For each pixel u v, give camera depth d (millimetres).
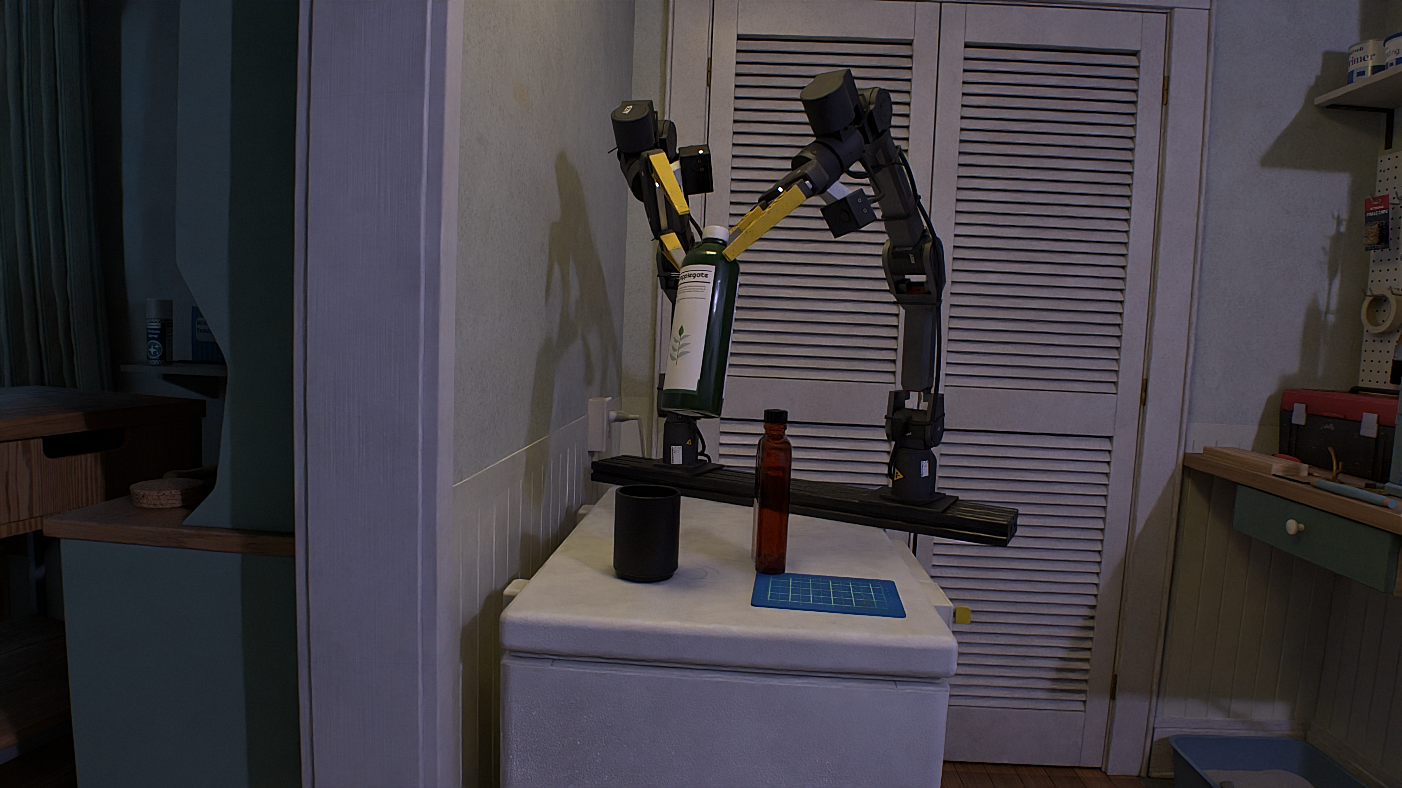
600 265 1719
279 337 914
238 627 932
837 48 1994
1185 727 2065
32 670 1401
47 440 1554
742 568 1064
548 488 1339
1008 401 2033
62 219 2007
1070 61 1957
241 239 907
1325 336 1969
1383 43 1718
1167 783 2034
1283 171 1941
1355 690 1912
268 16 883
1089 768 2115
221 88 894
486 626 1032
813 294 2049
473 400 953
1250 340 1982
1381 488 1539
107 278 2149
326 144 774
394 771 826
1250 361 1986
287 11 881
